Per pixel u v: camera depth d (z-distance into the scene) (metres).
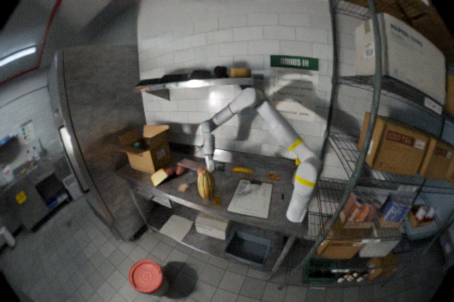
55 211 1.452
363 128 0.527
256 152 1.125
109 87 0.961
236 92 0.992
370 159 0.443
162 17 0.900
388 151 0.362
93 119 0.890
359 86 0.633
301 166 0.564
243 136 1.111
